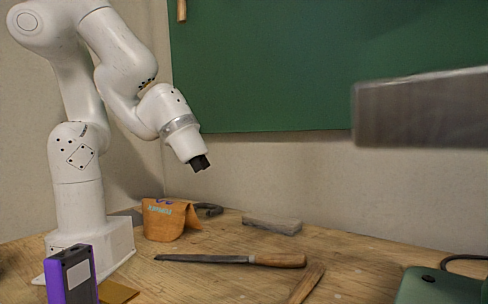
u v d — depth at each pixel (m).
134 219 0.781
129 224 0.572
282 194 0.729
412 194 0.535
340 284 0.421
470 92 0.061
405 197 0.544
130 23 0.949
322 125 0.604
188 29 0.839
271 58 0.666
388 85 0.071
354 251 0.525
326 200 0.652
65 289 0.316
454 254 0.494
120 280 0.464
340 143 0.615
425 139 0.067
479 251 0.481
